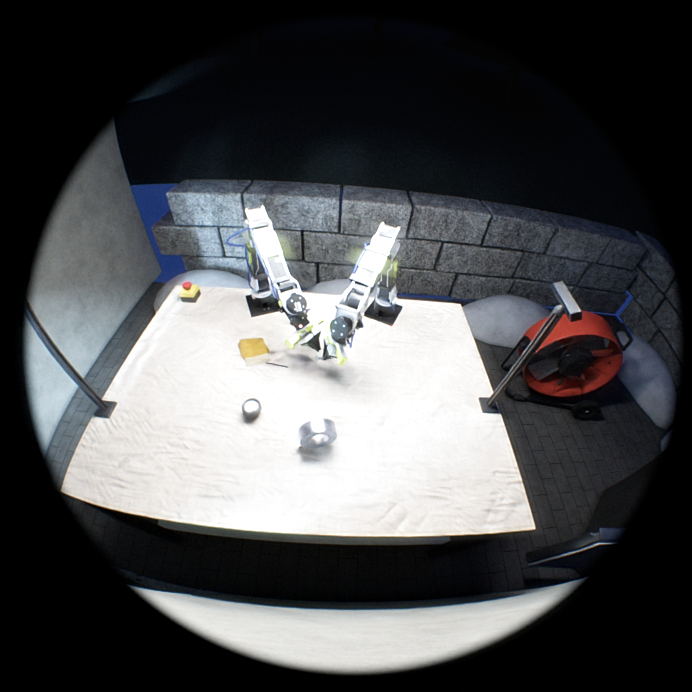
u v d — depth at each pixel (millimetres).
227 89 3227
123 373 979
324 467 828
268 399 966
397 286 2863
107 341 2187
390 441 899
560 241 2444
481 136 3115
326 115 3034
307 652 222
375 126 3000
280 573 1306
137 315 2434
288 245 2544
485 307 2510
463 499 790
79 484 698
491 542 1462
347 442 886
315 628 390
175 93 3198
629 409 2138
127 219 2286
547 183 2861
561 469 1770
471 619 419
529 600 558
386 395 1015
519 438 1917
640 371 2210
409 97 3370
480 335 2533
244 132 2814
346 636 327
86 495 683
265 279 1168
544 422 2016
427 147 2905
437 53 4171
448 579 1333
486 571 1360
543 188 2813
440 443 906
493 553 1422
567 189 2864
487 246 2557
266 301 1234
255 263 1068
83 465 739
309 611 685
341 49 3993
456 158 2868
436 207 2305
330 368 1077
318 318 1035
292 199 2243
